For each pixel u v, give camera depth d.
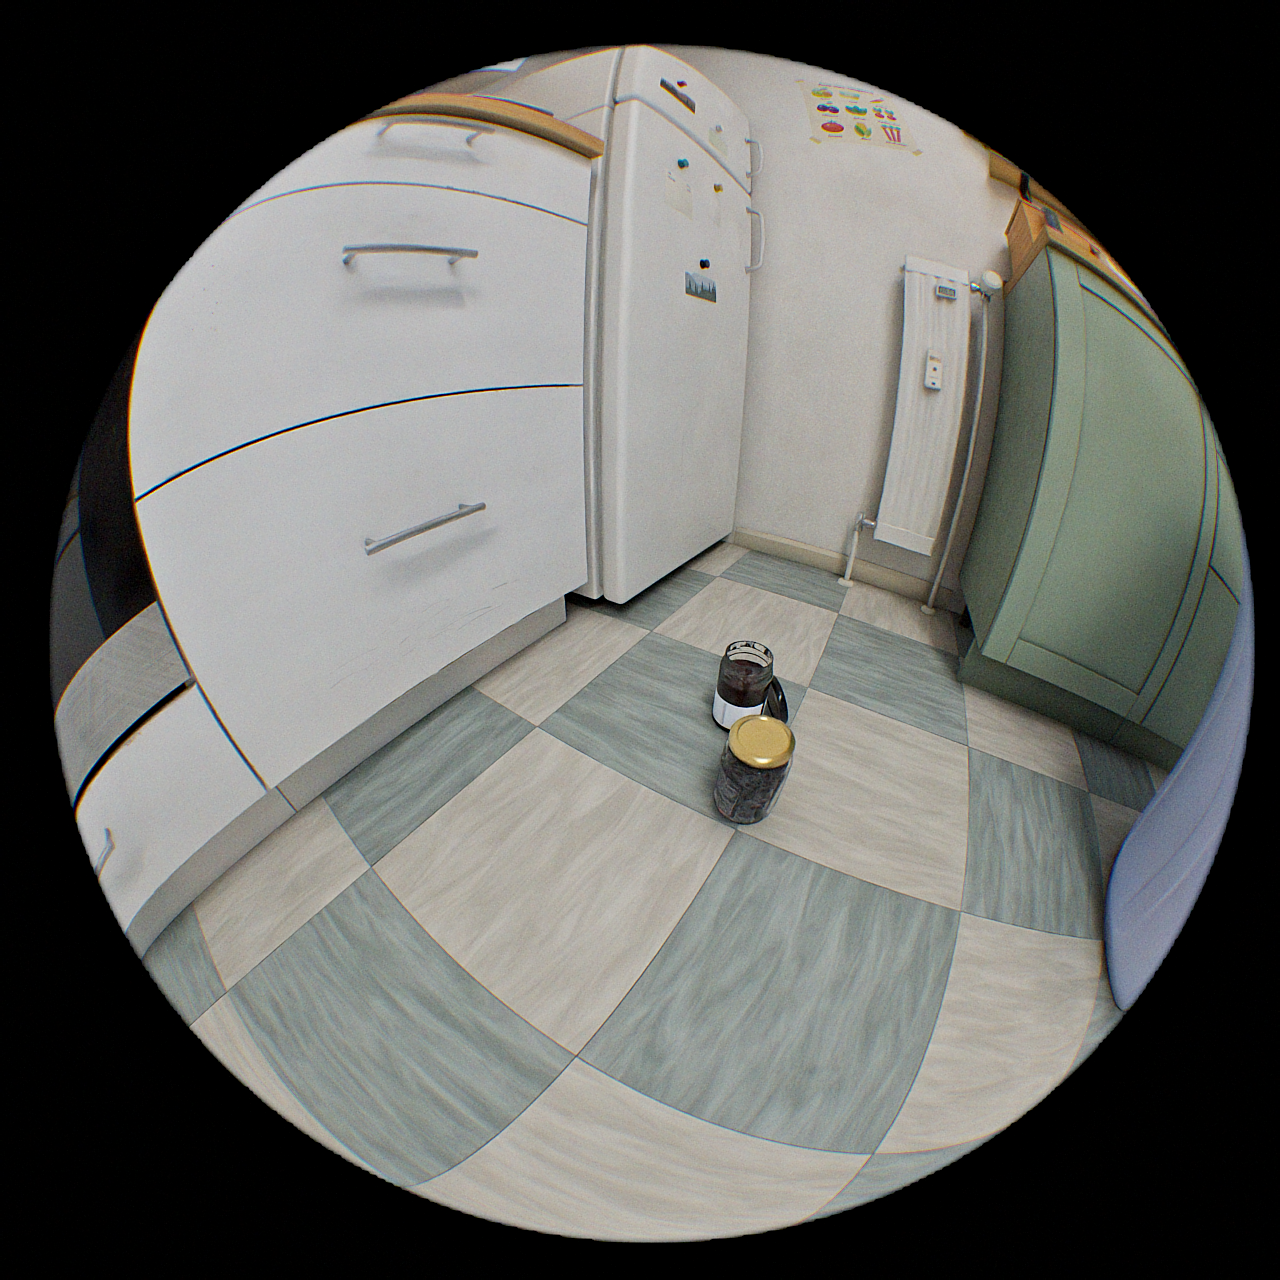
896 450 0.755
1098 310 0.159
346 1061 0.149
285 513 0.262
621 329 0.503
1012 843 0.364
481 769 0.494
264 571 0.260
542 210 0.313
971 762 0.496
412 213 0.197
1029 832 0.370
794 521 1.073
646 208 0.394
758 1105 0.174
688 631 0.787
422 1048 0.195
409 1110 0.129
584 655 0.714
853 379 0.791
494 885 0.362
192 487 0.166
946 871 0.356
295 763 0.329
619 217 0.387
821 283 0.686
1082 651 0.440
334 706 0.368
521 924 0.329
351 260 0.186
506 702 0.605
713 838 0.428
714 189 0.477
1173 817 0.143
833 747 0.542
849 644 0.767
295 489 0.263
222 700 0.240
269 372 0.187
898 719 0.586
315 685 0.341
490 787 0.472
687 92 0.227
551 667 0.682
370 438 0.312
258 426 0.203
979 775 0.473
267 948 0.216
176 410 0.118
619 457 0.624
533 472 0.526
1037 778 0.446
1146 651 0.340
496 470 0.471
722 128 0.352
